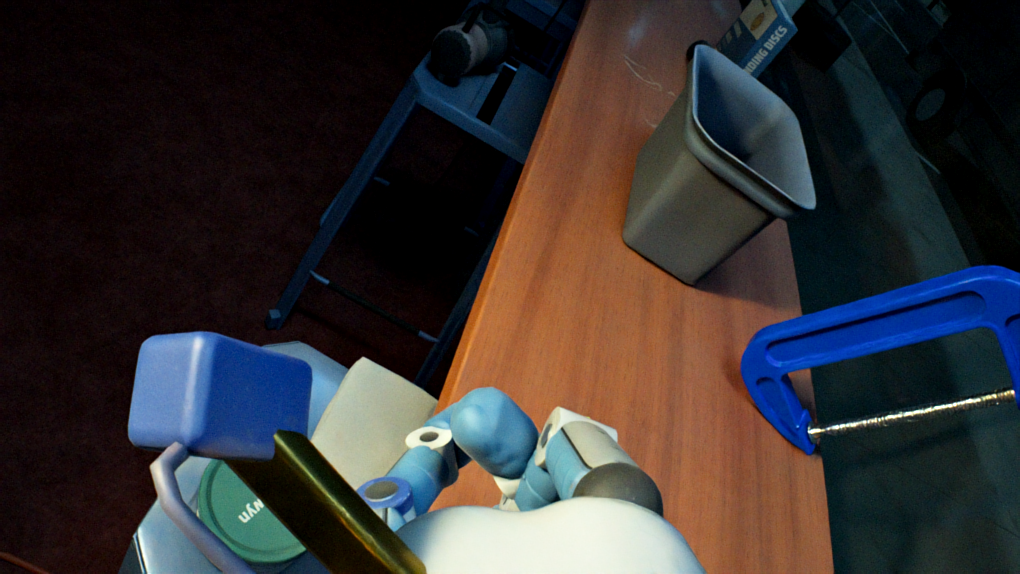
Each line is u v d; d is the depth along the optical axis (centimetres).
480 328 46.6
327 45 244.7
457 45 115.9
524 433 19.4
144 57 193.8
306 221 187.4
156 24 205.5
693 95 54.9
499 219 172.9
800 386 62.1
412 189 218.2
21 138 153.9
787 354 52.9
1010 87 566.8
